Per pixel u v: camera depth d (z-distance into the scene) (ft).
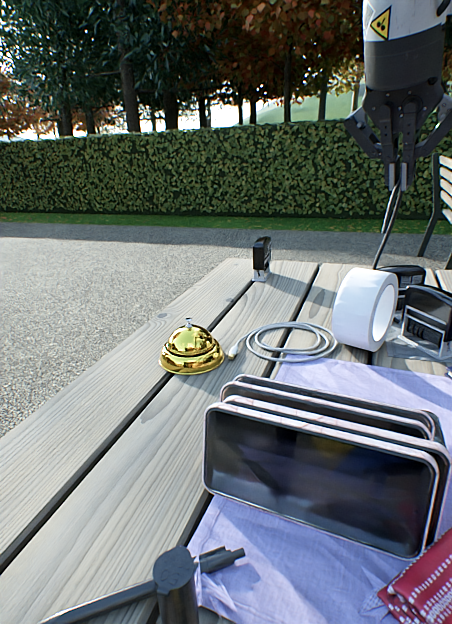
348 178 17.282
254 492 1.026
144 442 1.303
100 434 1.349
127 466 1.208
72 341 7.724
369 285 1.634
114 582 0.887
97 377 1.687
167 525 1.014
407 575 0.804
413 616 0.752
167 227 18.047
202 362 1.671
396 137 1.575
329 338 1.919
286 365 1.701
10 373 6.707
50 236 17.353
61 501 1.132
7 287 11.020
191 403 1.488
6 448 1.306
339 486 0.922
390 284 1.707
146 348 1.909
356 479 0.900
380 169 16.625
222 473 1.057
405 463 0.846
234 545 0.952
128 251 14.210
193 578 0.663
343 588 0.848
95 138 20.618
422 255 11.901
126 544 0.971
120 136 20.073
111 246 15.055
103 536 0.994
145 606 0.839
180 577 0.649
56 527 1.024
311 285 2.771
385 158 1.591
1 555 0.962
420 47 1.249
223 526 1.001
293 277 2.792
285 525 0.996
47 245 15.717
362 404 1.051
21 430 1.387
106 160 20.949
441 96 1.365
